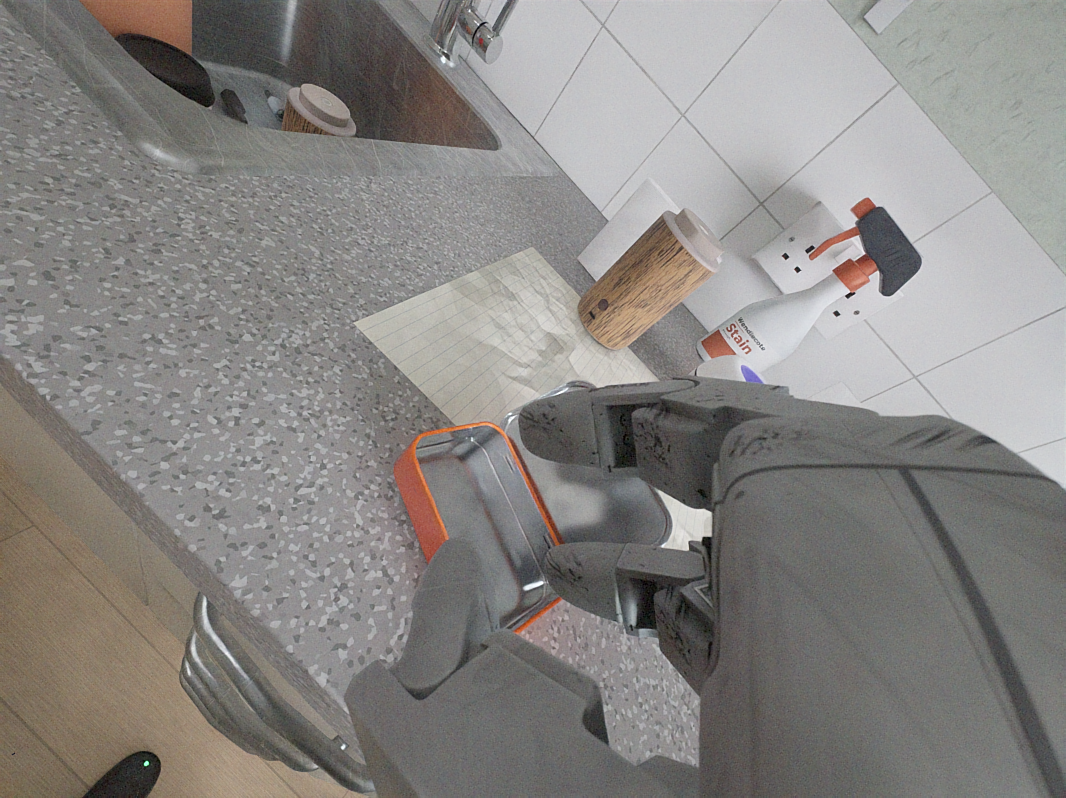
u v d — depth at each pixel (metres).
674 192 0.545
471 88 0.539
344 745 0.314
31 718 0.611
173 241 0.181
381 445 0.189
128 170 0.186
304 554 0.147
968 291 0.457
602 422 0.117
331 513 0.160
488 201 0.394
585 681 0.062
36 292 0.141
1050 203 0.406
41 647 0.650
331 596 0.146
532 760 0.050
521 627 0.159
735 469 0.057
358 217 0.265
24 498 0.723
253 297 0.190
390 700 0.062
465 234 0.335
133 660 0.699
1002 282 0.442
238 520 0.141
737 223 0.528
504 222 0.391
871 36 0.410
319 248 0.231
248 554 0.138
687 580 0.118
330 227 0.245
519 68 0.564
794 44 0.433
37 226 0.152
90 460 0.139
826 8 0.412
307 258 0.221
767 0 0.428
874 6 0.398
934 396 0.515
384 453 0.188
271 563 0.140
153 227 0.179
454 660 0.067
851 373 0.545
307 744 0.200
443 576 0.093
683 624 0.106
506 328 0.298
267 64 0.561
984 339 0.469
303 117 0.393
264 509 0.147
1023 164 0.403
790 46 0.435
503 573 0.190
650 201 0.390
